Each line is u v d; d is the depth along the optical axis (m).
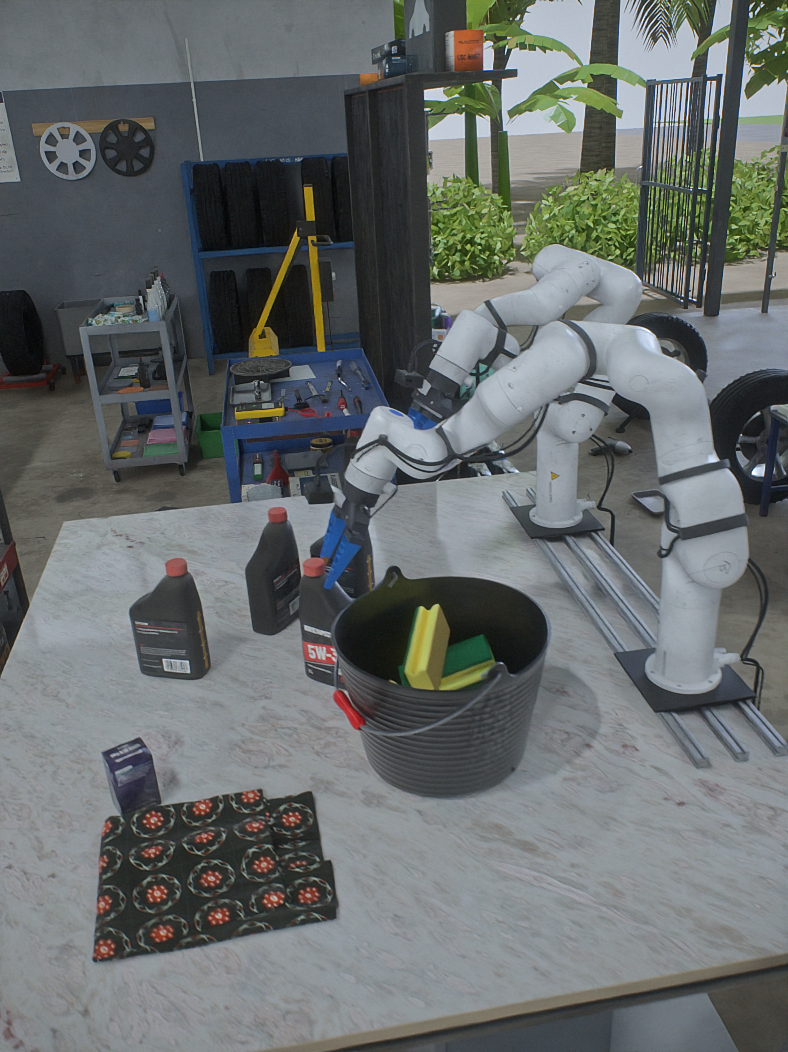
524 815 1.323
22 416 6.184
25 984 1.103
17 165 6.668
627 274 1.918
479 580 1.509
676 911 1.155
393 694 1.257
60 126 6.572
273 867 1.245
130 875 1.233
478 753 1.308
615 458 4.934
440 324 3.673
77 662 1.757
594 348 1.362
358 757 1.459
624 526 4.151
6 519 2.202
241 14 6.484
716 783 1.365
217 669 1.711
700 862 1.226
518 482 2.477
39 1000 1.082
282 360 3.624
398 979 1.085
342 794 1.382
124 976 1.107
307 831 1.309
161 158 6.789
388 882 1.221
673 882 1.198
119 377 5.159
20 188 6.736
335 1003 1.059
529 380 1.356
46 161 6.650
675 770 1.395
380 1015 1.043
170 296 5.253
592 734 1.483
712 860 1.229
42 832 1.339
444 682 1.467
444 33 2.430
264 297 6.690
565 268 1.845
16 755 1.506
